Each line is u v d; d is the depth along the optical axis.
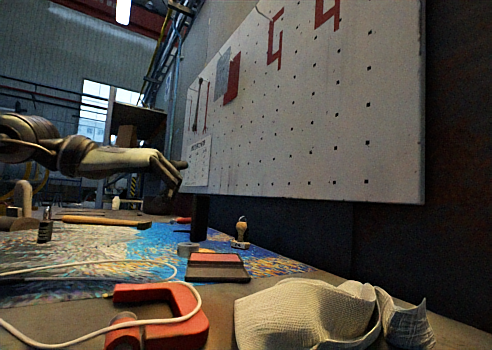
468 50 0.359
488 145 0.329
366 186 0.457
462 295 0.337
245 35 0.989
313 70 0.616
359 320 0.241
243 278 0.402
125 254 0.524
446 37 0.386
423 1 0.409
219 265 0.464
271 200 0.753
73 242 0.599
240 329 0.223
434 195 0.378
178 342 0.208
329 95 0.560
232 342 0.235
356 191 0.474
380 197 0.431
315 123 0.591
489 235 0.319
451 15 0.383
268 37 0.826
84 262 0.436
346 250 0.499
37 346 0.203
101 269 0.416
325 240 0.549
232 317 0.284
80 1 11.149
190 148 1.501
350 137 0.499
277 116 0.733
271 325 0.218
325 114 0.565
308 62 0.635
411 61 0.407
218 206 1.099
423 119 0.392
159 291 0.308
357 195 0.471
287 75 0.710
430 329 0.234
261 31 0.874
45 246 0.541
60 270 0.396
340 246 0.512
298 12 0.695
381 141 0.440
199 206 0.725
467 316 0.330
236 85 1.012
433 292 0.366
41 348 0.201
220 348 0.224
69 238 0.641
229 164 0.992
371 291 0.267
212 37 1.436
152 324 0.219
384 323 0.253
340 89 0.534
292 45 0.704
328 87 0.565
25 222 0.705
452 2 0.383
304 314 0.225
